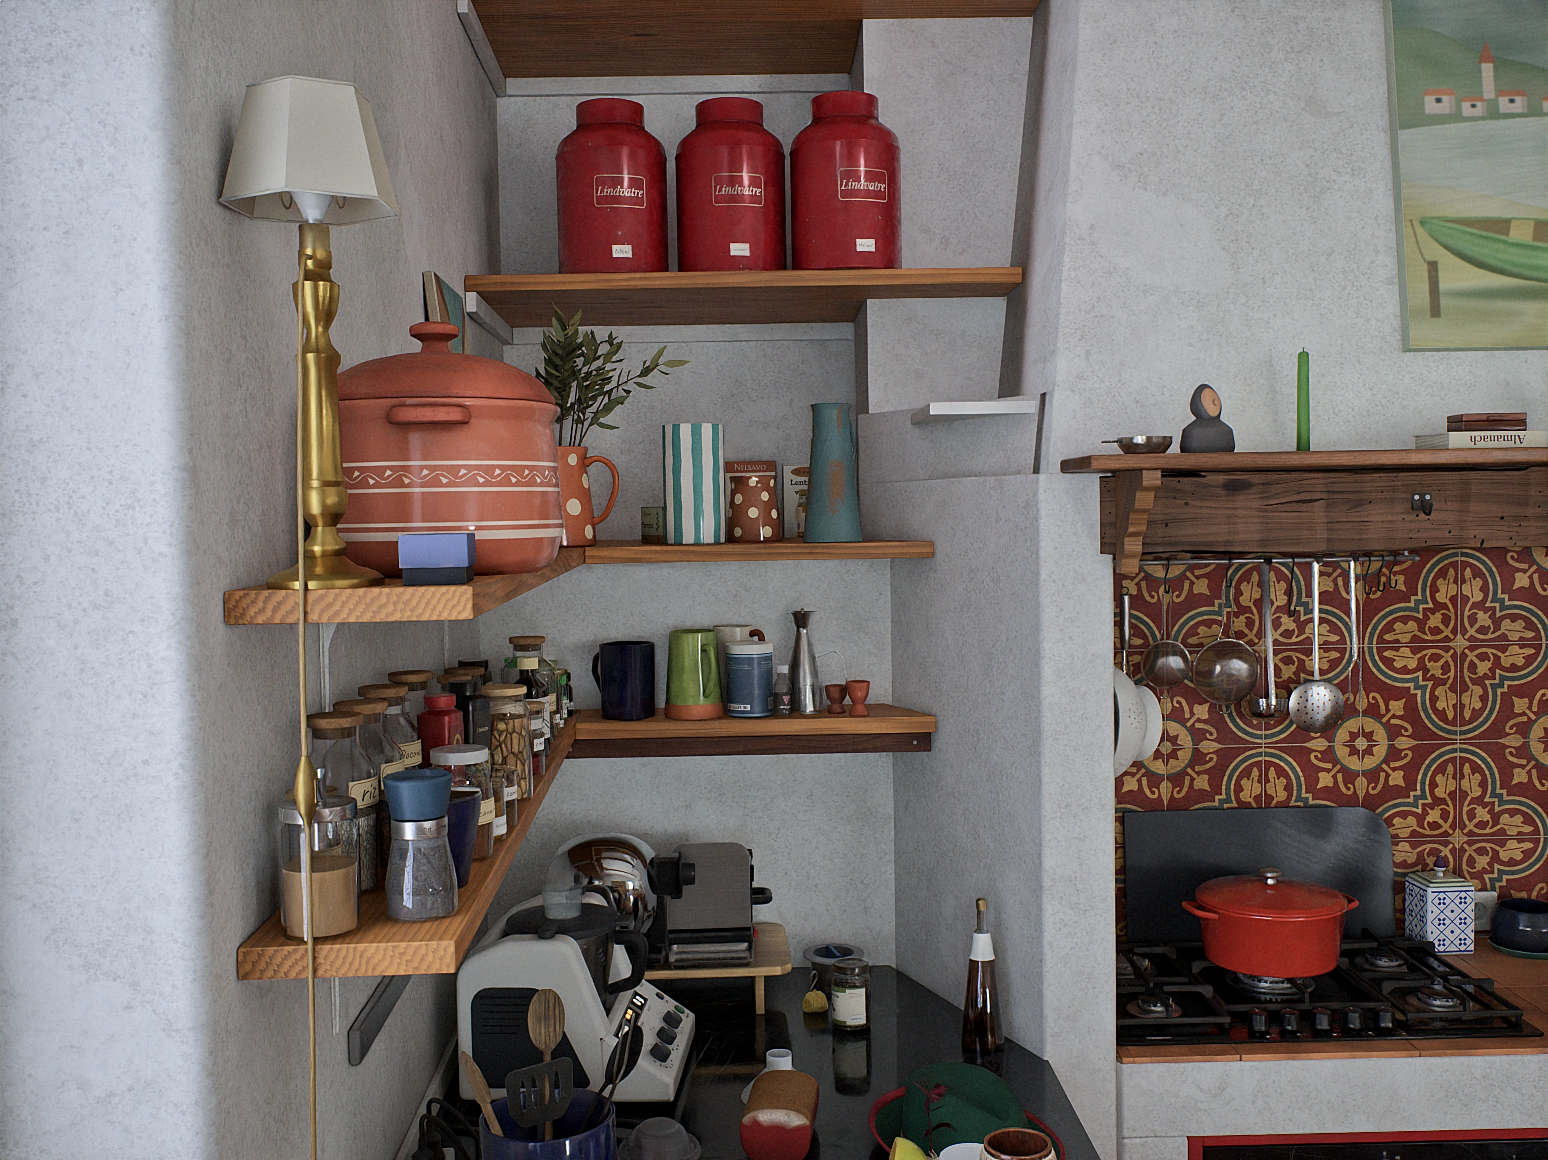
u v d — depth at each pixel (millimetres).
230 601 1284
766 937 2747
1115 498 2311
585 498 2662
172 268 1196
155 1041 1222
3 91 1180
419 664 2201
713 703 2674
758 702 2670
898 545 2642
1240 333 2363
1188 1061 2372
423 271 2303
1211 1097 2379
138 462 1197
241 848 1326
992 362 2923
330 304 1319
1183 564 2863
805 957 2708
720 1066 2363
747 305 2971
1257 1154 2389
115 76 1181
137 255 1188
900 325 2916
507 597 1537
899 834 2838
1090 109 2393
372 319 1923
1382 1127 2385
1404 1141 2398
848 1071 2333
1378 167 2390
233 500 1323
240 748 1329
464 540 1323
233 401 1329
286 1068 1454
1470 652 2956
